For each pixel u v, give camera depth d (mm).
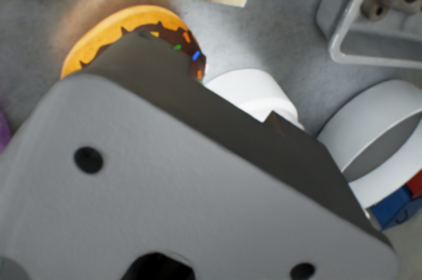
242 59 339
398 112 405
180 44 252
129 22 239
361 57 325
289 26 330
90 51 240
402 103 413
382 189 570
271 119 57
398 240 2533
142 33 51
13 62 252
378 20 338
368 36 358
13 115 284
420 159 546
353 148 419
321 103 434
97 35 240
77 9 244
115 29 238
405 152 560
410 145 554
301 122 446
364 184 576
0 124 262
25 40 244
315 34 349
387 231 2623
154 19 243
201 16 289
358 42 340
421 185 2001
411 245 2430
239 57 336
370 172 582
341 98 443
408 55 367
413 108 403
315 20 335
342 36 295
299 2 313
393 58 348
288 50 352
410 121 513
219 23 300
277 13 314
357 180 579
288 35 337
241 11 299
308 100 420
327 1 308
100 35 240
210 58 324
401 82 450
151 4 265
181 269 59
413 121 517
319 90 415
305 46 356
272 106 328
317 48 364
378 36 368
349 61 322
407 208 2162
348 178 563
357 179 580
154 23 242
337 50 306
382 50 349
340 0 293
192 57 260
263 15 310
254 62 347
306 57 368
